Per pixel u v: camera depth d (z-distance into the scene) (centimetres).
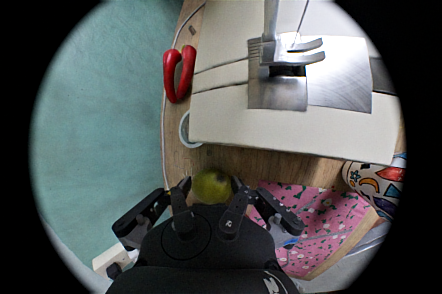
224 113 6.5
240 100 5.8
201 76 6.9
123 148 15.0
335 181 7.3
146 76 16.1
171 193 7.8
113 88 10.7
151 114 20.3
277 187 11.5
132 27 8.4
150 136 21.2
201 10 11.6
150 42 13.2
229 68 5.7
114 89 10.9
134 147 17.5
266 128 5.3
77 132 7.0
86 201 8.0
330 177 7.7
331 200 7.5
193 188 11.4
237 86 5.7
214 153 15.9
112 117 12.0
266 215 6.3
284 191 11.1
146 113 18.9
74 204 6.2
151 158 22.3
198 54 6.7
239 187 9.8
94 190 9.6
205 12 5.3
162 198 7.8
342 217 6.5
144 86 16.5
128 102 14.3
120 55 9.4
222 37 5.3
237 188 9.9
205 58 6.4
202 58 6.6
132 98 14.8
